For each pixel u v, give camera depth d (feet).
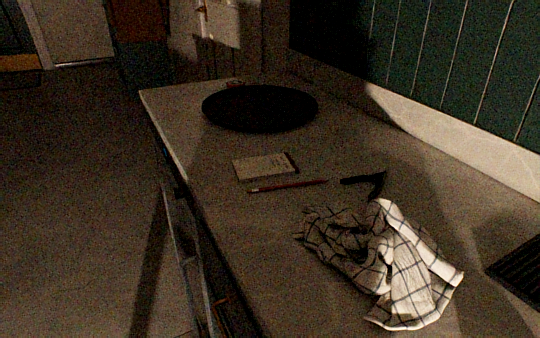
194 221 2.648
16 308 4.931
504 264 1.735
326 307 1.528
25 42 14.417
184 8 8.754
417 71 2.842
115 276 5.460
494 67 2.265
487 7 2.207
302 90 4.013
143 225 6.497
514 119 2.231
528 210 2.134
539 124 2.103
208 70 8.207
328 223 1.773
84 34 15.182
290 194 2.246
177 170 2.843
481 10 2.246
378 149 2.793
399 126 3.112
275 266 1.723
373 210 1.722
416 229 1.736
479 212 2.114
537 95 2.074
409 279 1.550
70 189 7.451
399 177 2.439
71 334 4.596
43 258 5.743
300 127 3.142
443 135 2.726
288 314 1.496
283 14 4.564
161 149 3.488
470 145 2.538
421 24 2.683
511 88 2.200
